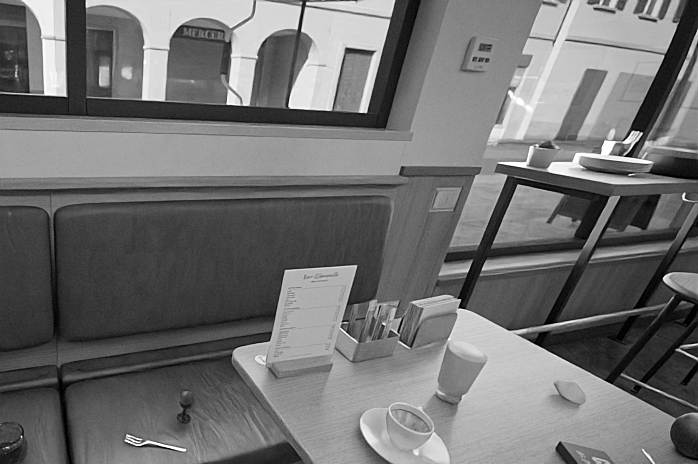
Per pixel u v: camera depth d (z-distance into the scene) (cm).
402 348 85.4
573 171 141.6
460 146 145.9
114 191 109.4
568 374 81.3
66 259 108.6
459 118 140.6
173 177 113.0
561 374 81.1
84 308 113.6
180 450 91.0
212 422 99.4
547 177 138.0
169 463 88.2
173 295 121.6
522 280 190.8
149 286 118.2
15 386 107.3
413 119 134.4
